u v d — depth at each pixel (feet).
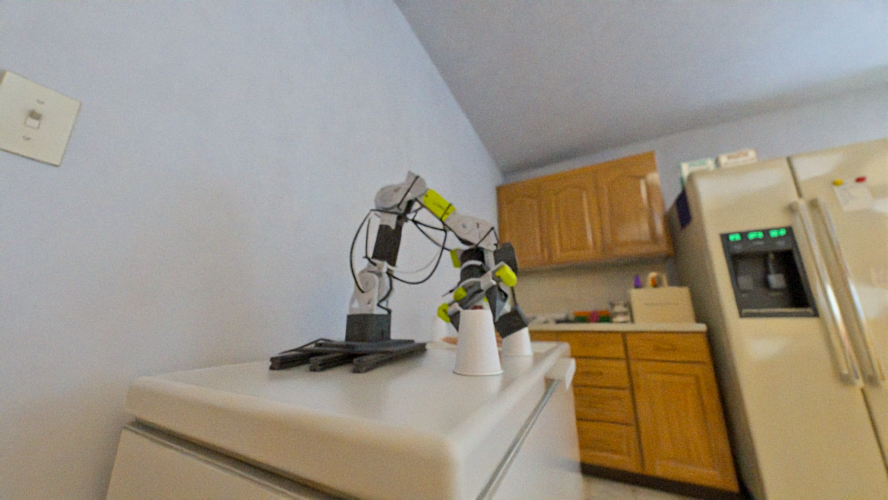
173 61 1.867
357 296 2.012
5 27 1.313
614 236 7.100
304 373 1.427
